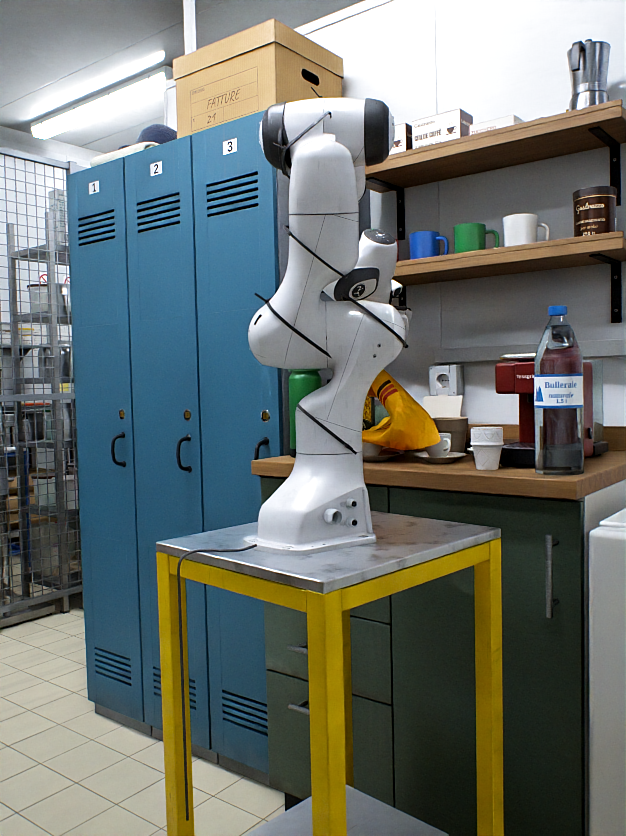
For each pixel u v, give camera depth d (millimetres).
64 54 4191
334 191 1107
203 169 2015
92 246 2338
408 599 1566
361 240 1534
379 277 1566
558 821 1386
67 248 3619
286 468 1716
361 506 1188
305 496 1145
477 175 1997
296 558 1080
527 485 1359
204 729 2131
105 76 4507
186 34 2769
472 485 1428
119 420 2298
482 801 1273
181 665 1130
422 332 2127
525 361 1617
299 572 1000
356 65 2217
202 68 2095
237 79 2024
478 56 1977
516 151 1807
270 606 1811
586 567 1353
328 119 1152
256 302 1922
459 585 1489
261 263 1904
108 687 2408
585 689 1362
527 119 1904
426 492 1525
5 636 3306
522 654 1414
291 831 1291
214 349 2025
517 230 1782
